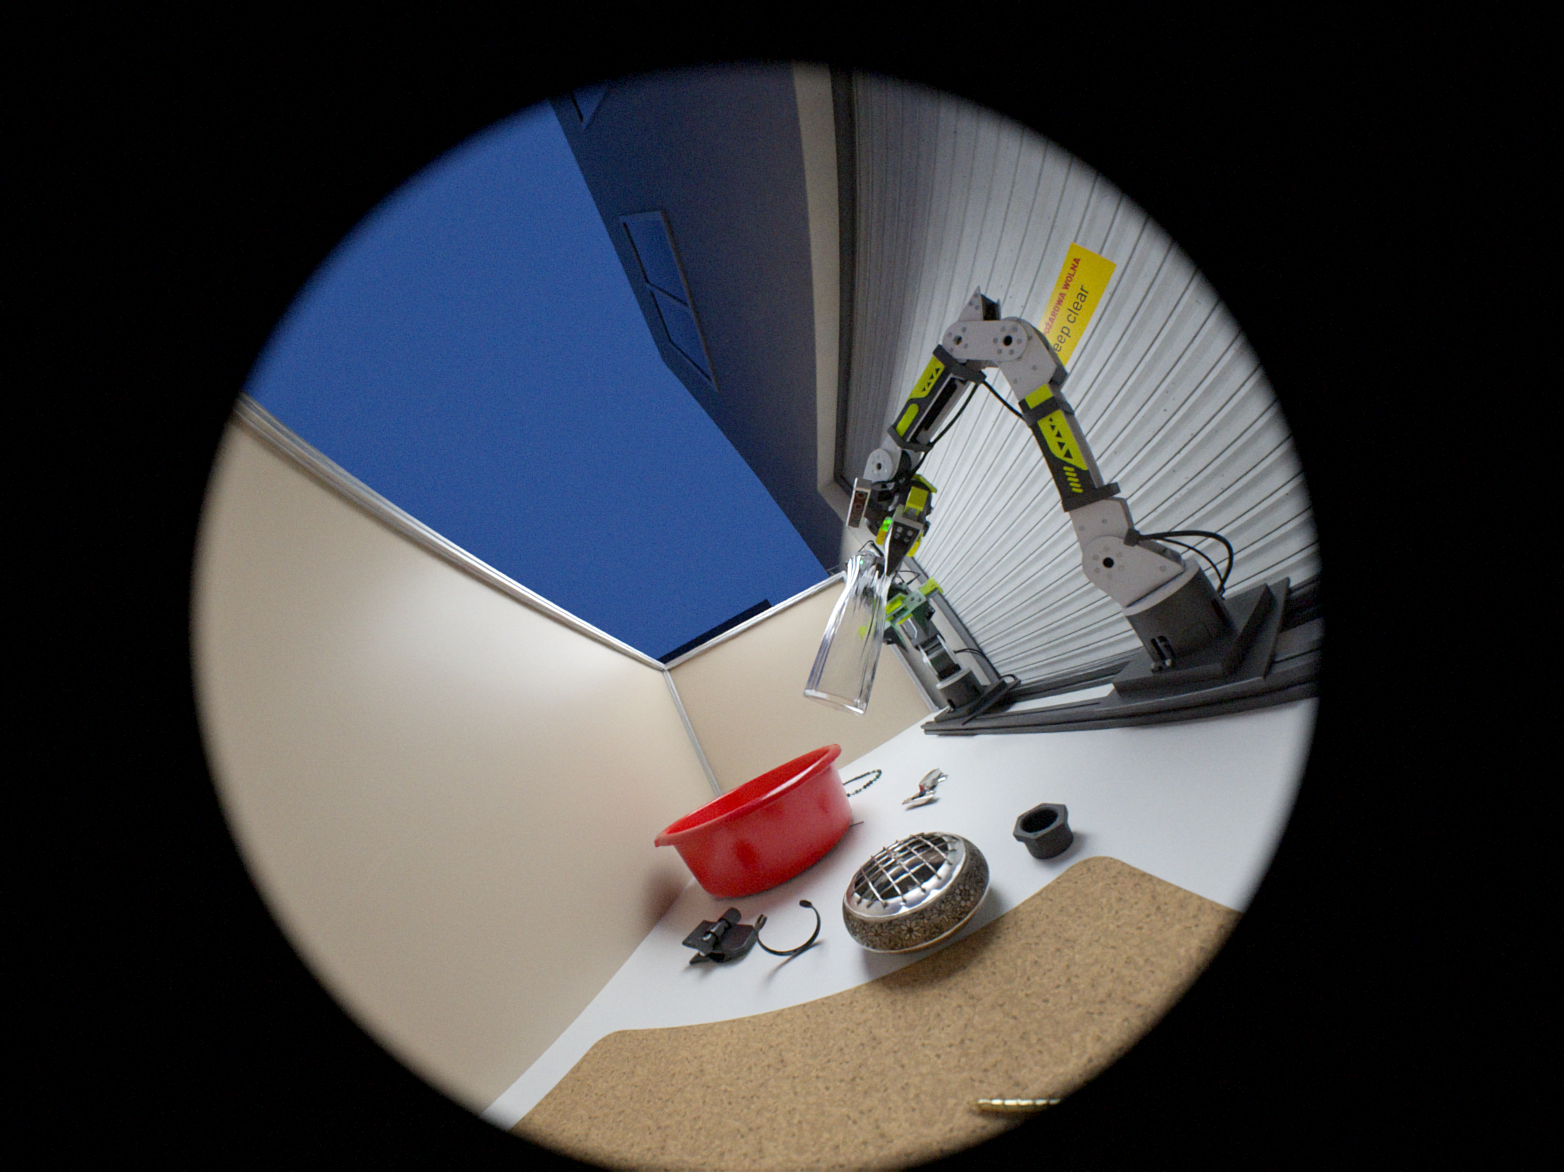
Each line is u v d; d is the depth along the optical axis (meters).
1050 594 0.776
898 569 0.451
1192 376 0.208
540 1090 0.089
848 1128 0.053
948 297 0.541
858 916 0.182
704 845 0.406
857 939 0.174
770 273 0.856
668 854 0.569
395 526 0.291
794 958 0.218
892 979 0.145
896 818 0.419
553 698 0.507
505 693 0.399
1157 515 0.390
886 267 0.615
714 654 1.229
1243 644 0.113
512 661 0.446
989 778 0.359
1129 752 0.196
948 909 0.150
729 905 0.389
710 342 1.857
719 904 0.406
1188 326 0.166
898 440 0.403
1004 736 0.454
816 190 0.479
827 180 0.455
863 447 1.322
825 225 0.577
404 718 0.230
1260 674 0.086
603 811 0.471
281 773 0.095
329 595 0.184
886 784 0.603
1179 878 0.073
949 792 0.397
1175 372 0.231
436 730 0.263
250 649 0.096
